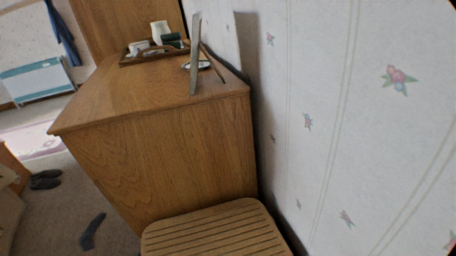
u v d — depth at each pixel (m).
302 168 0.439
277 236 0.579
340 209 0.345
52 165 1.930
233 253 0.553
